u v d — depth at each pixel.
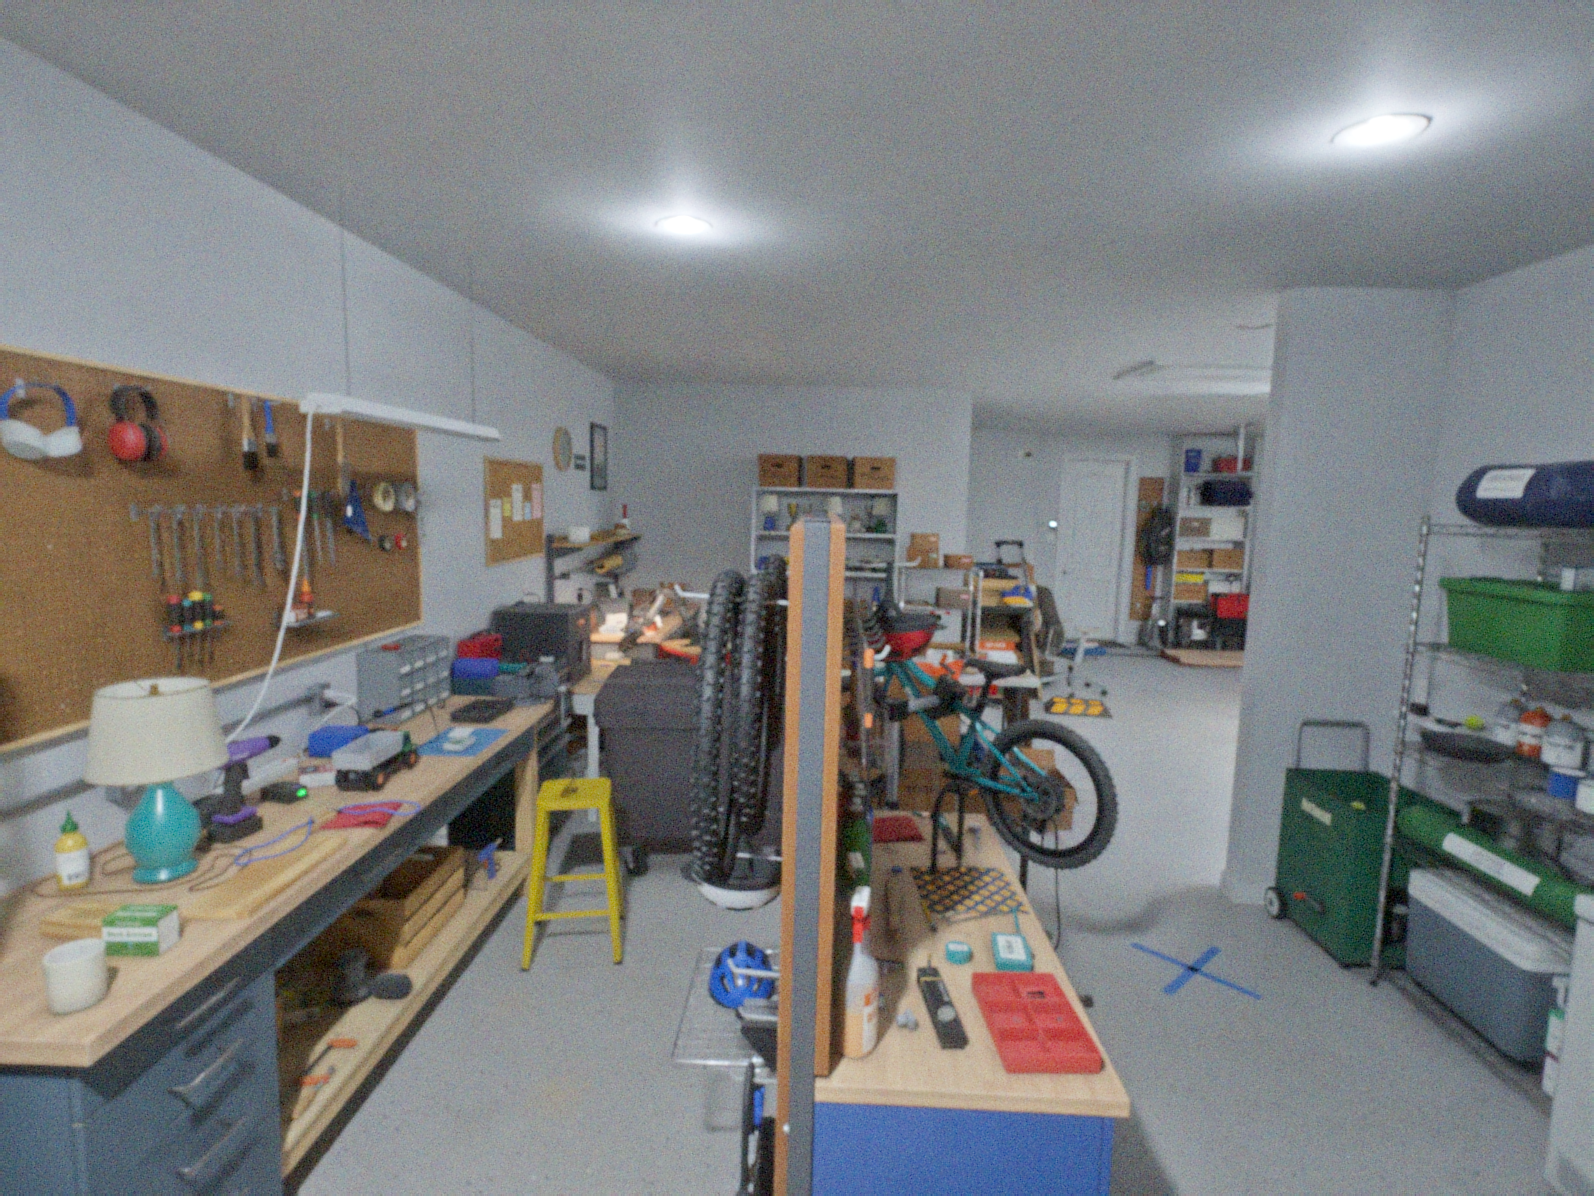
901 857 2.189
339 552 3.099
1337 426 3.644
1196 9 1.612
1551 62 1.780
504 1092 2.555
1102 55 1.780
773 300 4.040
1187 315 4.146
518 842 3.743
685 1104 2.522
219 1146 1.793
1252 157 2.277
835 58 1.817
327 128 2.247
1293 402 3.637
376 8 1.680
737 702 1.368
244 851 2.109
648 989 3.099
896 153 2.301
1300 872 3.611
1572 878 2.526
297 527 2.849
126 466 2.152
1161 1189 2.260
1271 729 3.813
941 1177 1.352
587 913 3.233
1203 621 10.418
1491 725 3.313
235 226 2.554
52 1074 1.443
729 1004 2.232
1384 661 3.759
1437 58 1.770
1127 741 6.537
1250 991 3.194
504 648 4.572
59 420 1.964
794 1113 1.348
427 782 2.660
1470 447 3.462
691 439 7.102
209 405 2.432
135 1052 1.562
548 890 3.847
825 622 1.250
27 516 1.893
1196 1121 2.513
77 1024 1.445
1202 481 11.068
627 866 4.026
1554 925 2.512
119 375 2.124
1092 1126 1.332
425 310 3.756
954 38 1.728
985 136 2.182
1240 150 2.234
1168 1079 2.691
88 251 2.057
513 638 4.564
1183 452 10.688
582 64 1.872
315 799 2.494
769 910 3.712
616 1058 2.718
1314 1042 2.902
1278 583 3.733
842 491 6.703
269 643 2.723
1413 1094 2.661
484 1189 2.203
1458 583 2.909
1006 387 6.848
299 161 2.481
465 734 3.157
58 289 1.981
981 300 3.936
